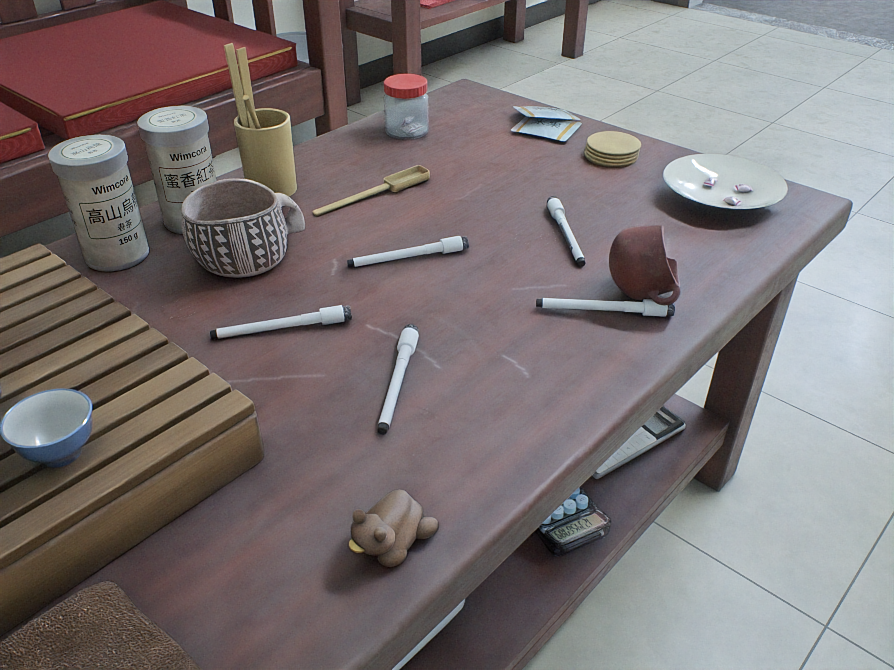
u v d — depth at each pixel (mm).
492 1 2478
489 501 623
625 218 975
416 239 938
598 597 1129
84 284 752
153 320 813
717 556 1184
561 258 903
